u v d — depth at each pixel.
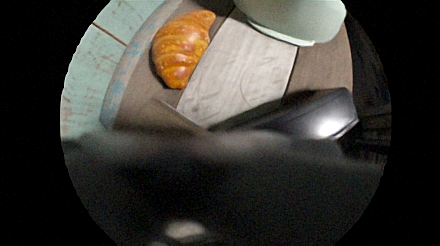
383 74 0.598
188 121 0.143
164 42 0.129
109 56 0.167
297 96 0.156
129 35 0.188
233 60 0.168
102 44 0.129
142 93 0.182
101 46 0.130
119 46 0.180
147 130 0.138
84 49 0.081
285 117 0.107
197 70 0.173
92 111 0.175
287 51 0.161
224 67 0.169
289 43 0.157
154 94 0.179
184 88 0.178
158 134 0.136
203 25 0.146
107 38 0.133
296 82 0.157
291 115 0.106
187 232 0.160
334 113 0.100
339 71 0.148
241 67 0.167
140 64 0.187
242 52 0.168
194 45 0.139
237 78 0.166
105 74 0.180
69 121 0.098
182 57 0.139
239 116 0.164
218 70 0.170
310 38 0.143
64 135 0.074
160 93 0.178
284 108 0.132
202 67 0.173
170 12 0.189
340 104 0.100
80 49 0.065
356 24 0.786
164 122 0.136
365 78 0.832
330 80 0.150
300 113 0.105
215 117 0.167
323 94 0.109
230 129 0.146
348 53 0.145
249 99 0.163
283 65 0.160
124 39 0.182
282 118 0.107
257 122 0.121
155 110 0.138
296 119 0.105
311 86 0.154
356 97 0.861
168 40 0.128
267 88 0.162
